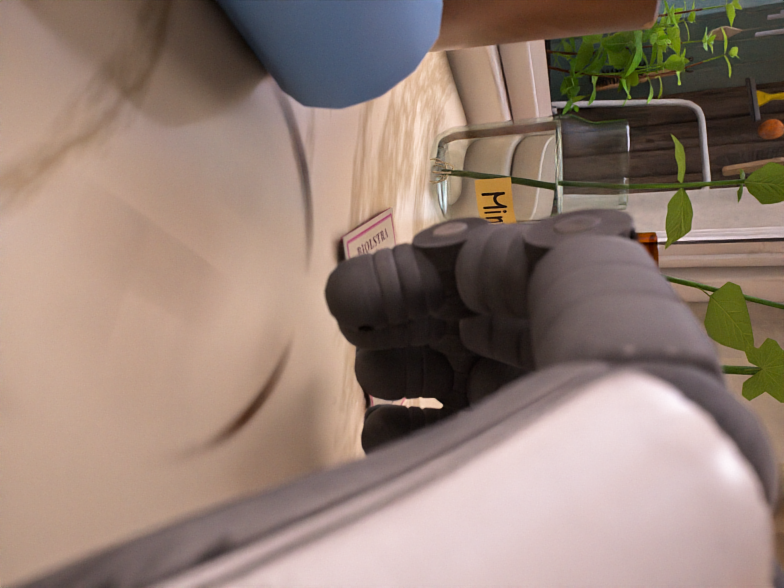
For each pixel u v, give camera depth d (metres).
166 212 0.110
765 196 0.284
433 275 0.115
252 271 0.138
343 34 0.112
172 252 0.112
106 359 0.096
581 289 0.075
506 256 0.105
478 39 0.174
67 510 0.089
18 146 0.082
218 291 0.125
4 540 0.080
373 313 0.117
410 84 0.254
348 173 0.191
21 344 0.082
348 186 0.191
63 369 0.089
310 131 0.165
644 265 0.081
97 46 0.095
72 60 0.090
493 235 0.109
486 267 0.107
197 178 0.119
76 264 0.091
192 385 0.117
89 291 0.093
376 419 0.168
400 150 0.241
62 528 0.088
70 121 0.090
